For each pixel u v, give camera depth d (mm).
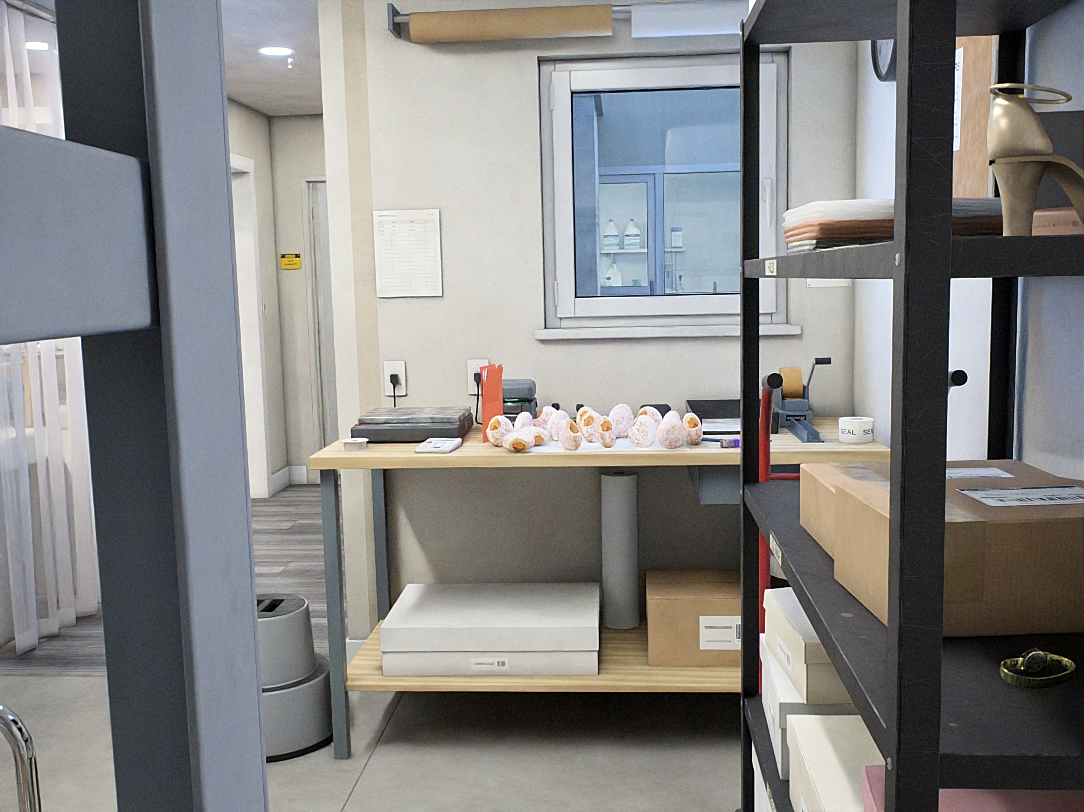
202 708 212
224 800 223
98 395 239
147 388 238
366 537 3651
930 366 850
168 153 200
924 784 893
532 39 3406
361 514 3642
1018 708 980
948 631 1167
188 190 209
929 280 842
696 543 3574
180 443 205
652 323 3567
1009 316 2002
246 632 237
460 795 2830
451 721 3307
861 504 1283
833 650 1178
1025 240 837
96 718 3395
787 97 3448
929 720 886
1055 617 1171
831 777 1474
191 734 212
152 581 243
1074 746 900
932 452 858
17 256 157
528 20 3266
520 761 3022
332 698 3038
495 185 3472
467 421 3288
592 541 3598
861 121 3296
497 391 3157
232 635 229
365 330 3561
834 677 1719
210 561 218
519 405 3301
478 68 3429
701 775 2911
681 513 3565
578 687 2994
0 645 4035
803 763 1531
